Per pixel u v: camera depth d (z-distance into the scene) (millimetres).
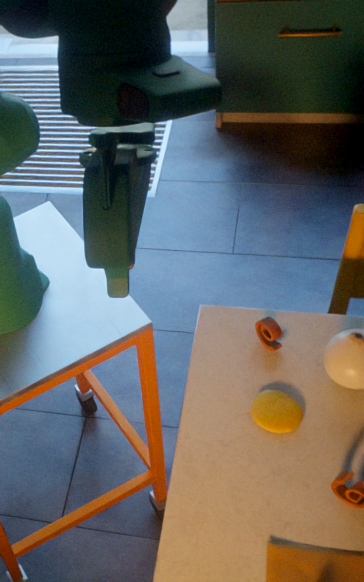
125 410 2122
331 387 1187
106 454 2051
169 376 2163
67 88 641
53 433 2117
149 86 589
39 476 2046
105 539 1911
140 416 2102
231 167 2618
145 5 604
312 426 1154
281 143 2646
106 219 606
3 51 3268
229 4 2390
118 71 607
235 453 1149
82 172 2726
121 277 684
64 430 2117
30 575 1889
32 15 648
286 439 1148
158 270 2401
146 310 2316
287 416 1158
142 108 594
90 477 2019
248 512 1092
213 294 2309
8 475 2064
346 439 1132
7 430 2148
